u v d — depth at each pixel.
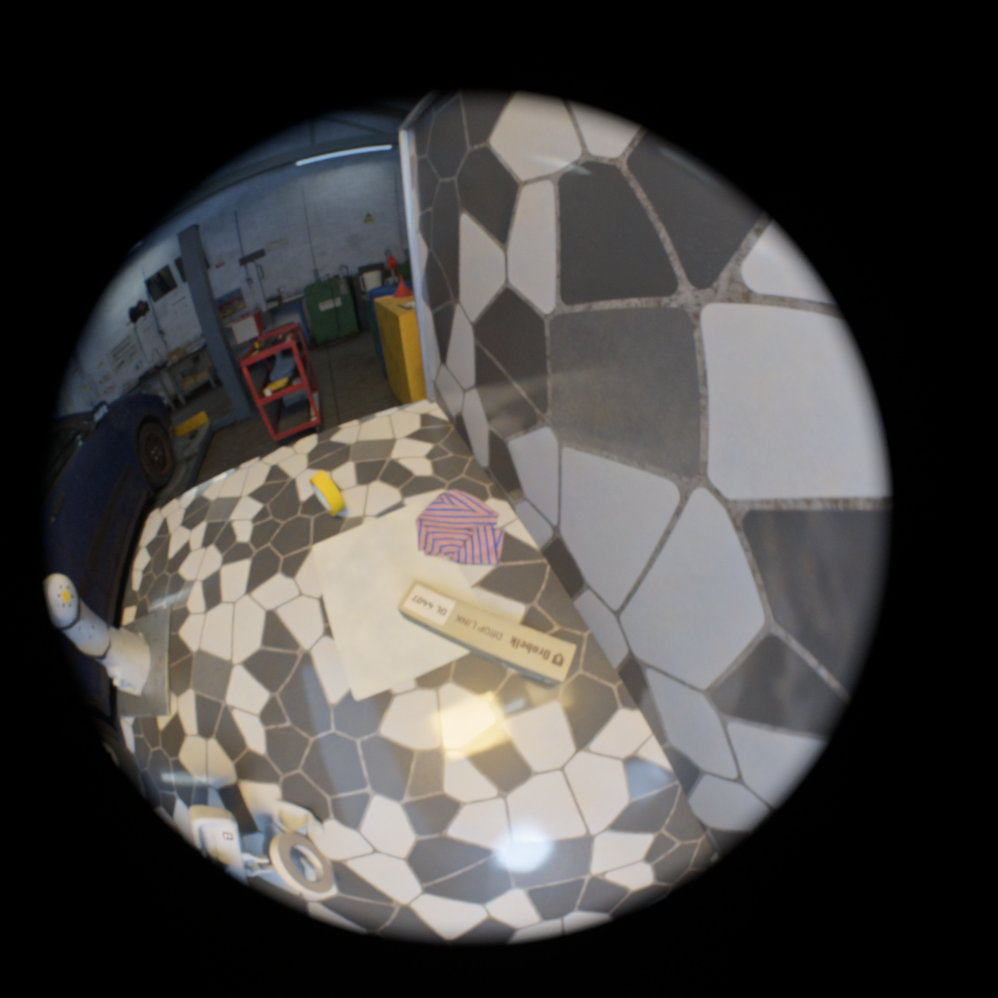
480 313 0.512
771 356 0.119
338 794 0.345
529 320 0.389
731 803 0.176
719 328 0.152
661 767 0.339
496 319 0.470
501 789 0.360
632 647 0.412
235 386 2.377
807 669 0.122
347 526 0.720
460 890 0.224
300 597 0.598
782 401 0.126
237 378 2.334
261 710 0.432
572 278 0.273
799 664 0.133
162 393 3.250
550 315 0.343
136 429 1.355
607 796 0.326
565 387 0.383
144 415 1.468
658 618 0.341
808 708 0.109
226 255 2.589
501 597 0.590
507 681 0.485
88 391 2.120
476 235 0.391
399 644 0.532
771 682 0.165
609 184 0.146
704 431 0.211
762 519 0.174
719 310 0.143
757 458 0.165
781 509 0.152
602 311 0.262
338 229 3.243
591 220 0.197
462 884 0.234
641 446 0.295
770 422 0.143
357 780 0.367
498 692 0.473
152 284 1.943
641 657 0.393
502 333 0.473
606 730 0.408
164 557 0.668
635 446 0.304
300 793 0.335
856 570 0.081
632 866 0.211
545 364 0.402
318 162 2.030
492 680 0.487
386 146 2.013
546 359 0.395
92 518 0.816
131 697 0.352
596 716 0.427
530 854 0.271
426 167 0.380
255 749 0.377
